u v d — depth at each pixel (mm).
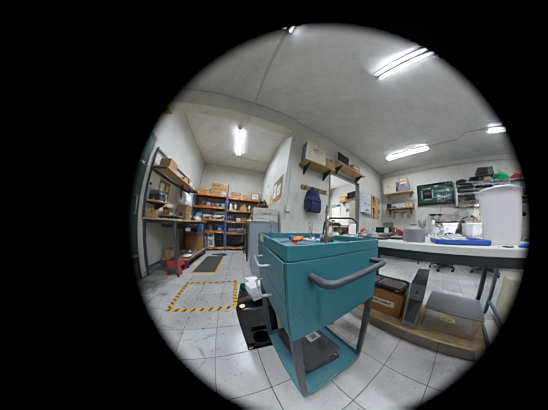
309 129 2062
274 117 1513
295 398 223
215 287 1052
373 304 833
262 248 440
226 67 467
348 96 1274
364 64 711
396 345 550
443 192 2418
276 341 513
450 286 1174
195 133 1354
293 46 474
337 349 472
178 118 684
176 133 817
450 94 663
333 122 1889
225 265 1834
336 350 461
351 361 394
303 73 878
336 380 347
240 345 466
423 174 2894
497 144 833
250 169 3710
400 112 1387
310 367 350
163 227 1025
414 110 1247
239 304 543
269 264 334
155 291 425
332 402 217
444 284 1280
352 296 358
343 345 531
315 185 2200
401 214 3499
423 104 1063
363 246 389
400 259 3074
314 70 843
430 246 367
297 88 1120
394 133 1950
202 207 2683
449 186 2265
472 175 1752
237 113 1129
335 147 2550
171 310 398
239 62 482
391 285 819
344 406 193
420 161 2723
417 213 3092
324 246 281
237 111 1098
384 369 382
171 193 1193
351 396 245
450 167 2223
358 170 2729
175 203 1386
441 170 2446
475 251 231
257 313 555
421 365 329
